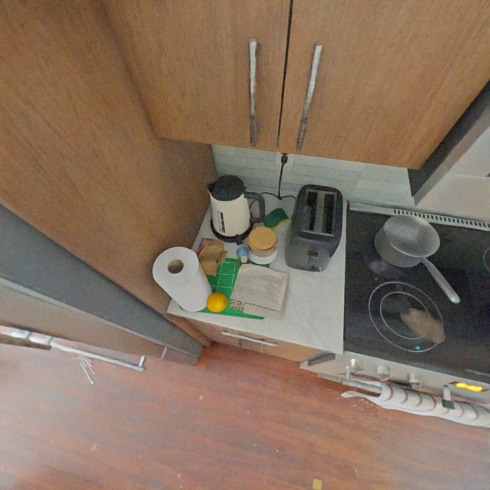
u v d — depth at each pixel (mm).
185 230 832
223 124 487
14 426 1398
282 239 926
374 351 710
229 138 513
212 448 1319
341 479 1240
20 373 1541
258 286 822
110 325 585
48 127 320
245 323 767
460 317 753
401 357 700
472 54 315
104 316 547
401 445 1302
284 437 1334
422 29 305
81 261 453
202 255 890
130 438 1353
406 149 446
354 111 409
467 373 674
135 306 665
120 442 1345
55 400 1458
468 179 397
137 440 1347
